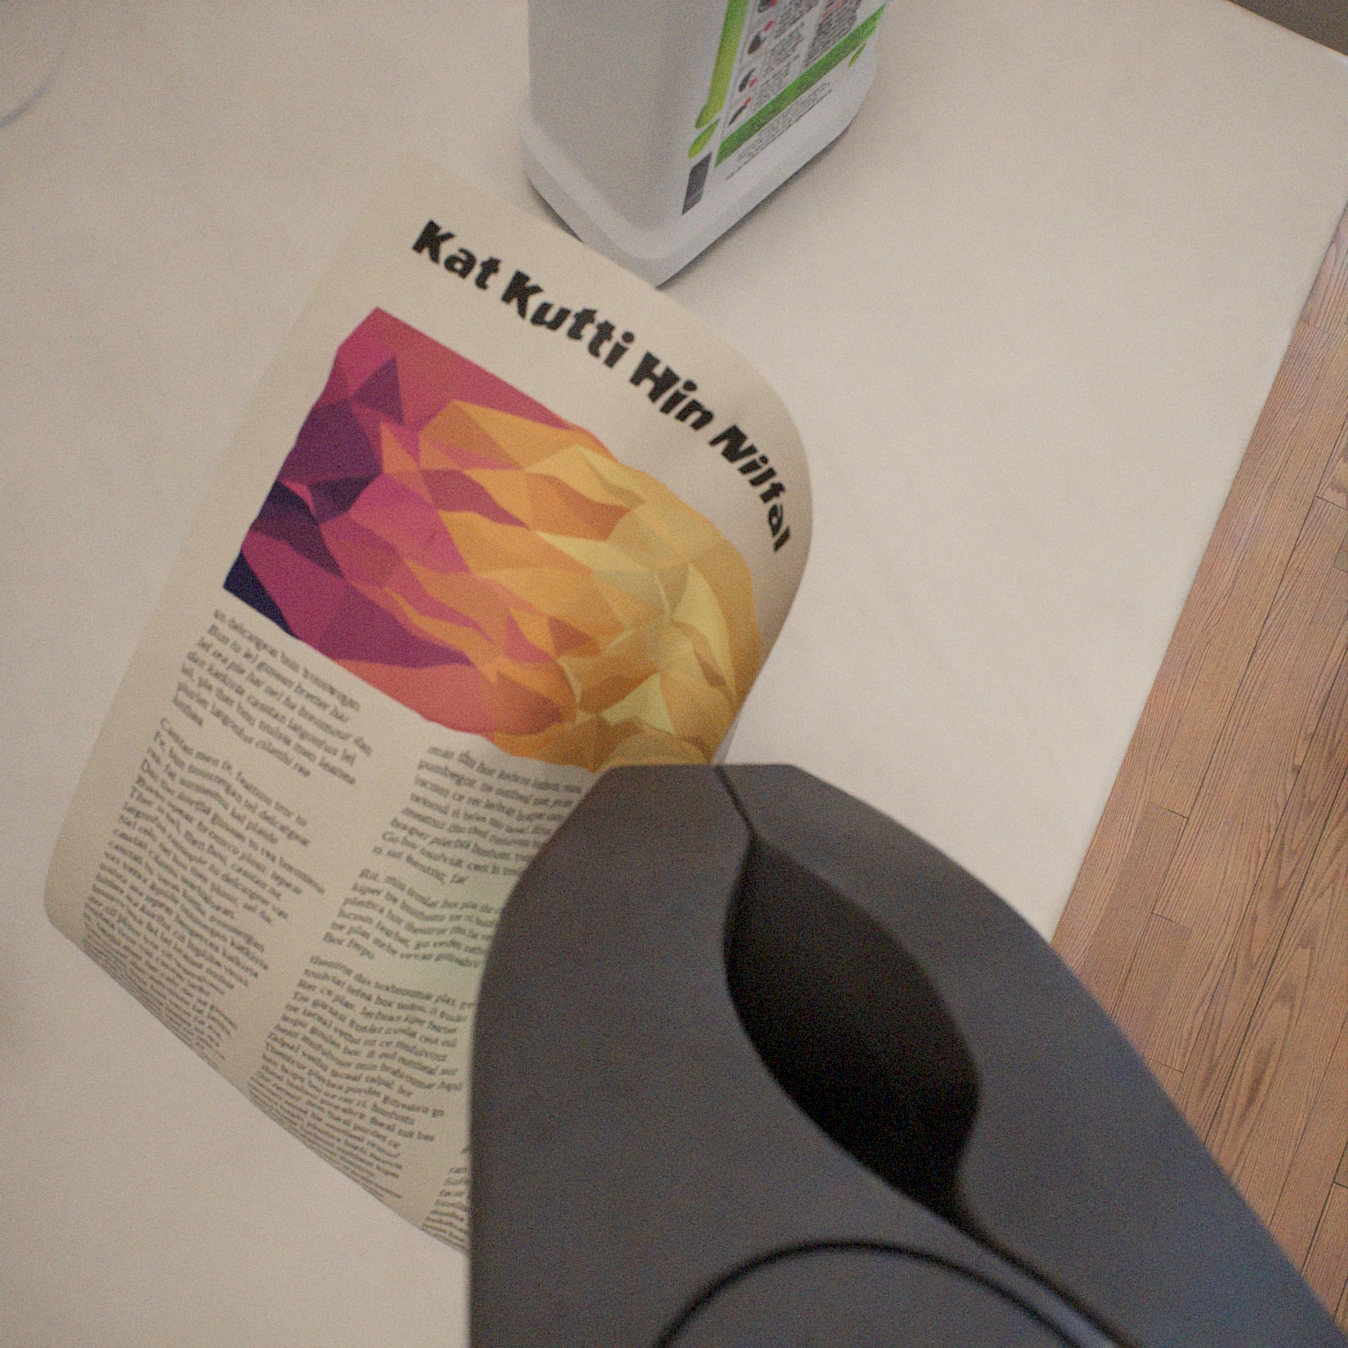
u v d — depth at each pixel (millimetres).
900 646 268
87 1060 248
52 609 252
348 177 262
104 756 189
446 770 175
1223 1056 1215
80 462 254
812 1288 69
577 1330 66
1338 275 1271
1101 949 1209
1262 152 282
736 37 179
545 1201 73
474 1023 90
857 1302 69
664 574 189
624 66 186
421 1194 216
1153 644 274
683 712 222
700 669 211
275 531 172
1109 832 1216
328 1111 206
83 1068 248
